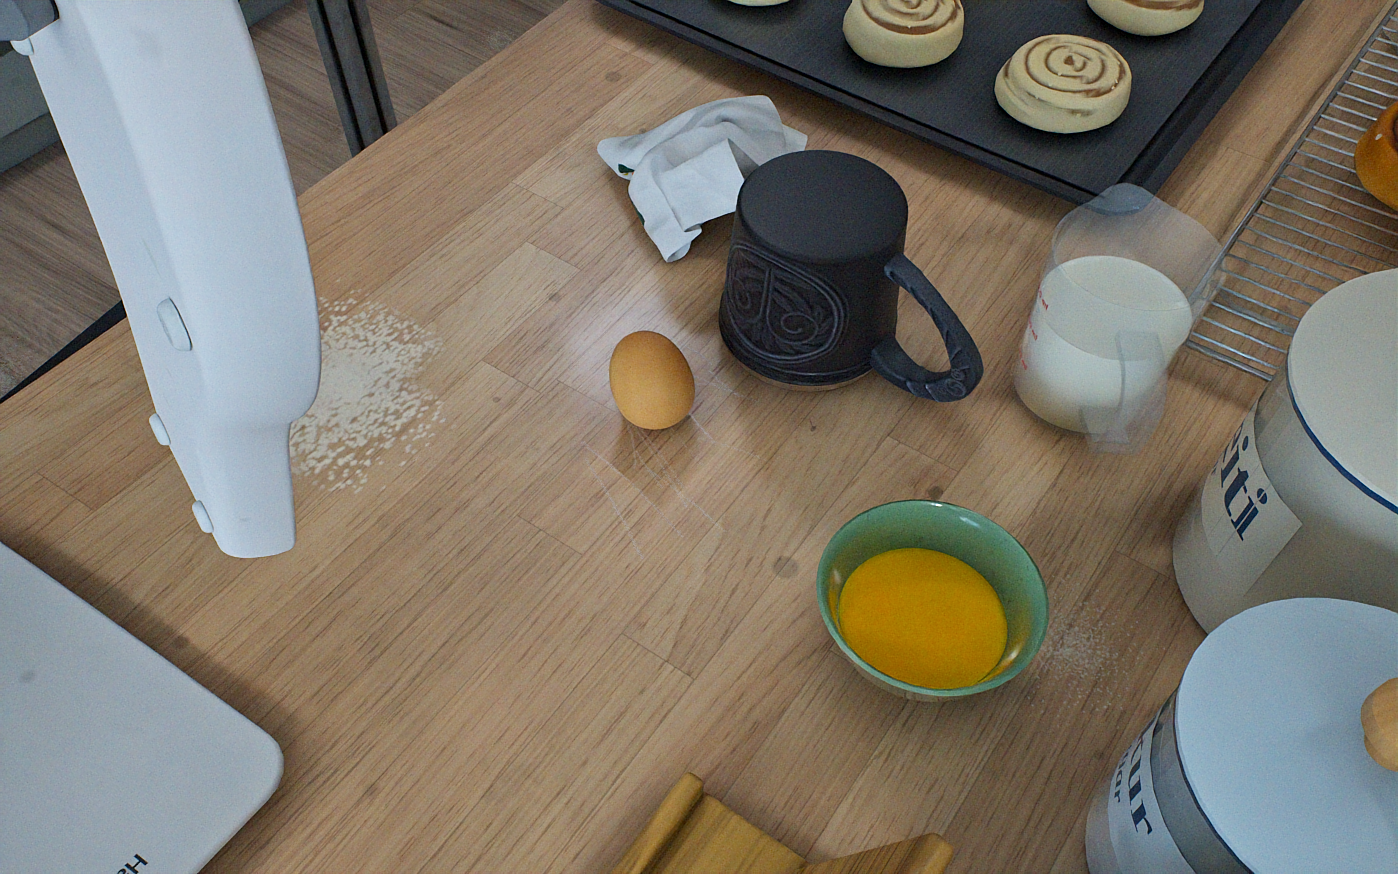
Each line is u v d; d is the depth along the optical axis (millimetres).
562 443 640
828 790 530
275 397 229
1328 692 411
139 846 494
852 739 544
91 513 609
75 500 614
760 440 644
